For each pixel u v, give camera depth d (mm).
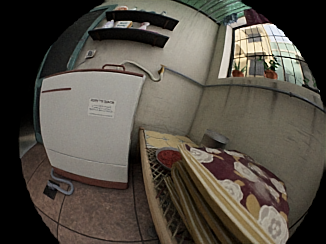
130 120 382
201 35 560
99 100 283
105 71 238
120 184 511
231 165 200
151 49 554
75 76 162
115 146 402
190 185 175
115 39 342
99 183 442
